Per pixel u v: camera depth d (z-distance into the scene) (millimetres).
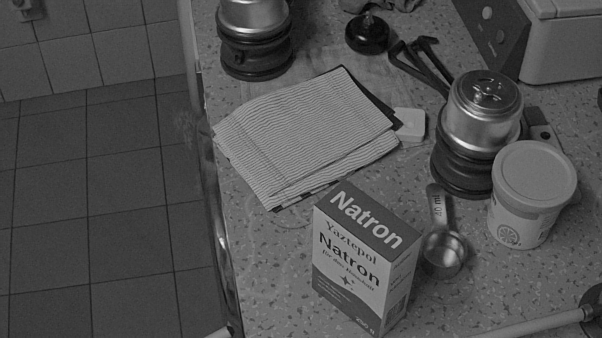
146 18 2056
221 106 897
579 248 755
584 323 693
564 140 853
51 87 2177
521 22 839
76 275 1789
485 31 914
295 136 839
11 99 2176
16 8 1835
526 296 721
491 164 761
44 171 2004
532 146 735
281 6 869
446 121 767
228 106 896
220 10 894
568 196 692
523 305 715
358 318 697
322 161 817
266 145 831
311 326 708
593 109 885
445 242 753
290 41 932
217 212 1074
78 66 2136
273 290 734
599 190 804
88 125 2110
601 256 747
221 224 1068
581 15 821
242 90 911
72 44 2073
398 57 947
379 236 613
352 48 942
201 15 1010
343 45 961
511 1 860
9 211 1918
